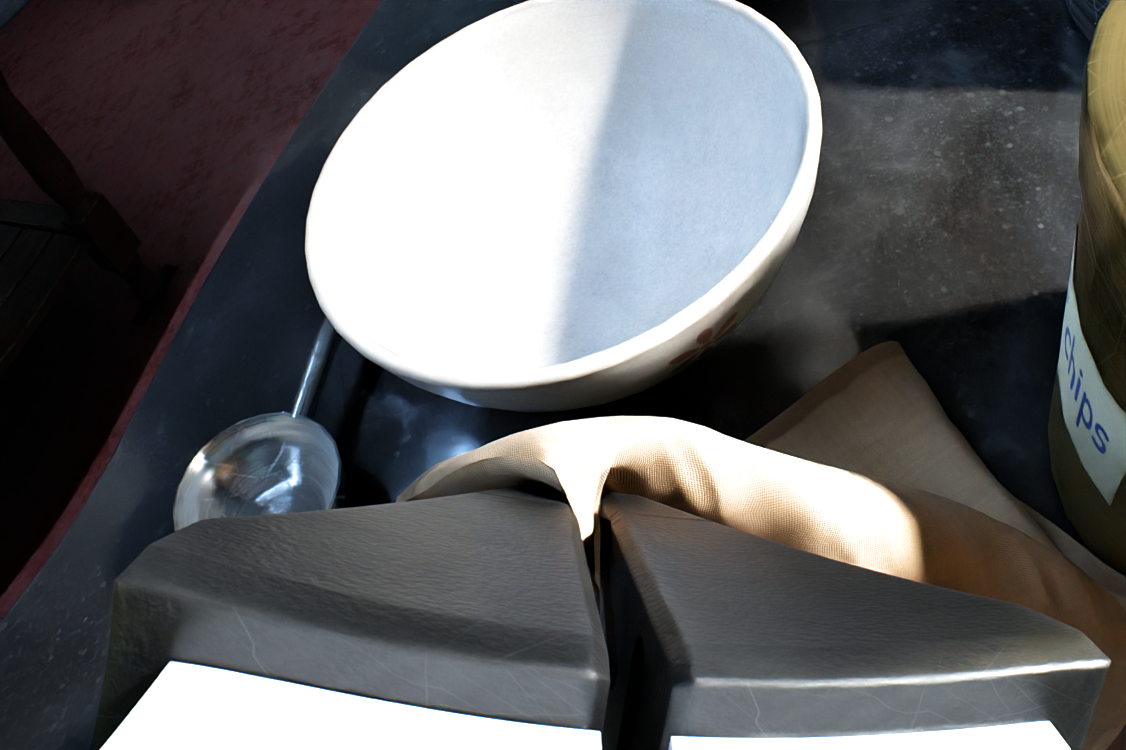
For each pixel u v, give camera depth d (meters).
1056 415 0.182
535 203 0.271
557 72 0.274
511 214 0.268
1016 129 0.271
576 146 0.276
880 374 0.213
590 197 0.272
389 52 0.380
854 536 0.110
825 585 0.061
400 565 0.050
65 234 1.446
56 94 2.337
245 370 0.266
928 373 0.219
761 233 0.229
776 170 0.233
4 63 2.652
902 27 0.317
